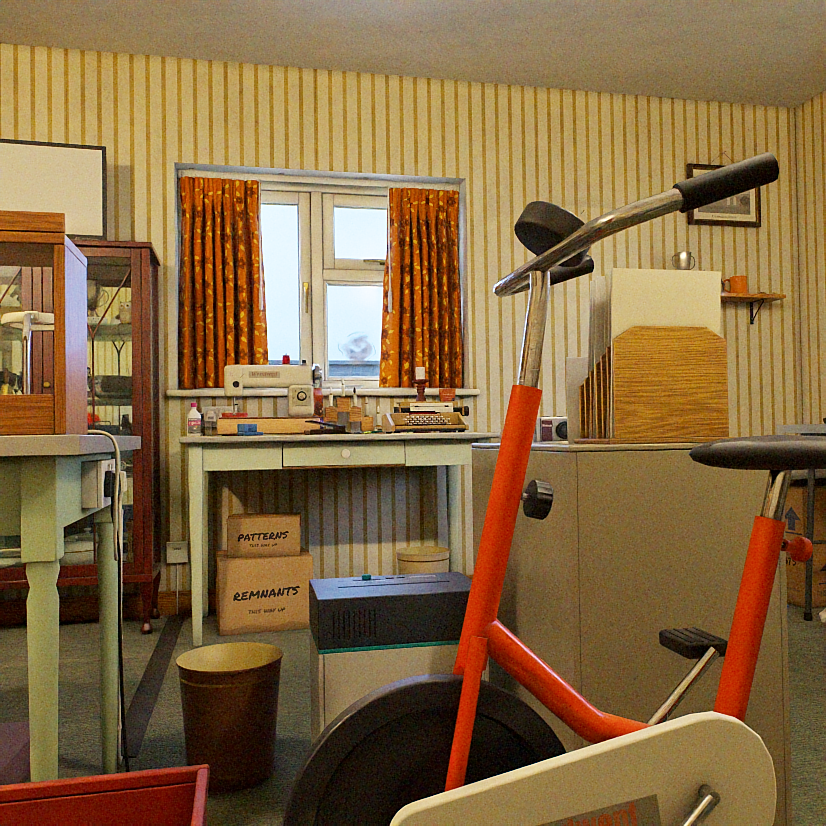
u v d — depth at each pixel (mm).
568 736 1342
